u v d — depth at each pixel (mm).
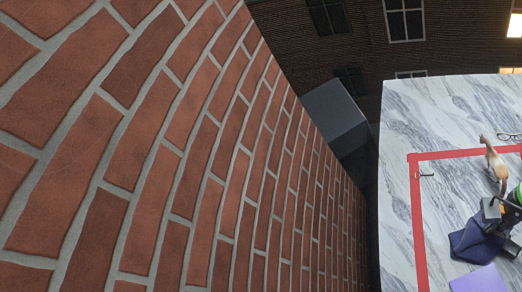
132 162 231
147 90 254
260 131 588
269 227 593
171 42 290
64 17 126
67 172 143
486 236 882
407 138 1113
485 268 893
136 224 229
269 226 593
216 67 413
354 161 1808
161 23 263
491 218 711
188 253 319
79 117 156
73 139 150
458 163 1084
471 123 1185
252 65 544
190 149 349
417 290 842
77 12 138
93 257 162
